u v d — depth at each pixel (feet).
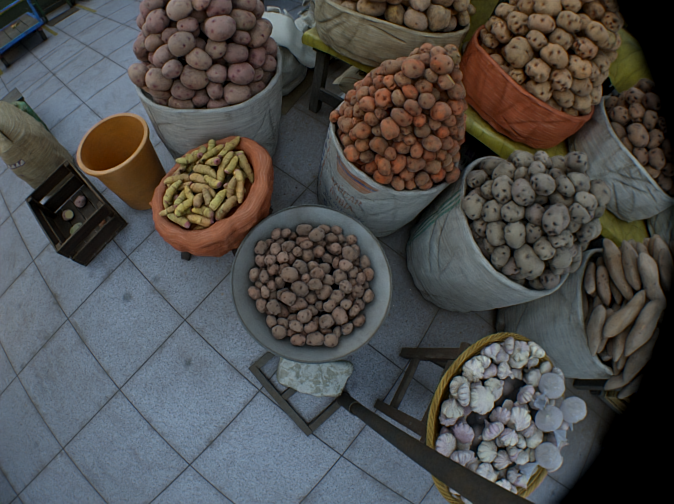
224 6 2.228
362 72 4.023
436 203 3.025
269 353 3.151
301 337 2.045
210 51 2.453
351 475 2.529
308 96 5.139
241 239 2.581
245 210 2.335
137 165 3.260
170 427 2.819
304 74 5.336
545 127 2.183
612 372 1.504
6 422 2.650
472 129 2.810
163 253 3.813
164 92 2.803
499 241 2.014
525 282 2.207
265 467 2.615
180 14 2.187
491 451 1.264
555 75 1.817
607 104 2.054
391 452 2.620
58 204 4.052
